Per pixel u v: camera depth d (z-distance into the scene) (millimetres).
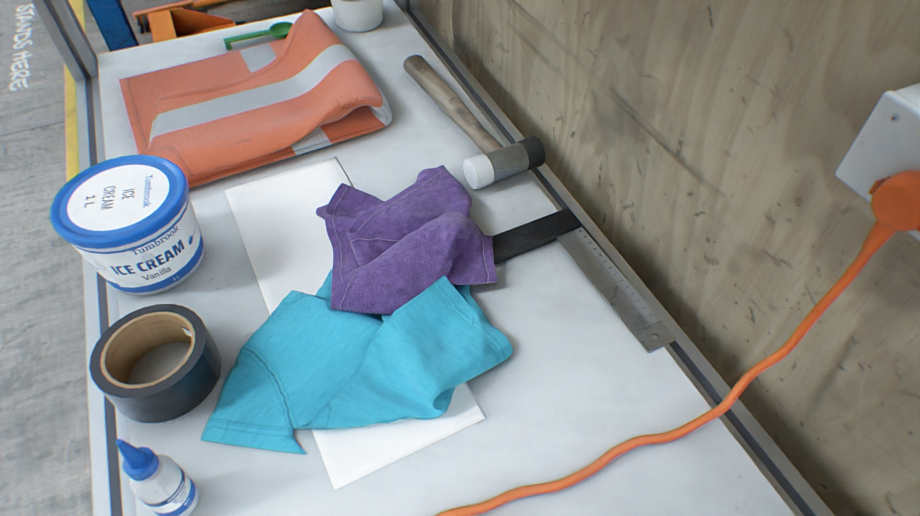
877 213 413
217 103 850
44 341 919
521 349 604
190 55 971
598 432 546
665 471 522
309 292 653
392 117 858
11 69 1417
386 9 1066
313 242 701
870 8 436
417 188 716
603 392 572
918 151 397
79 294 978
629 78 722
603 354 600
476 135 790
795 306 591
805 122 516
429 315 602
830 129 496
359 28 1006
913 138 398
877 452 554
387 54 969
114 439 562
